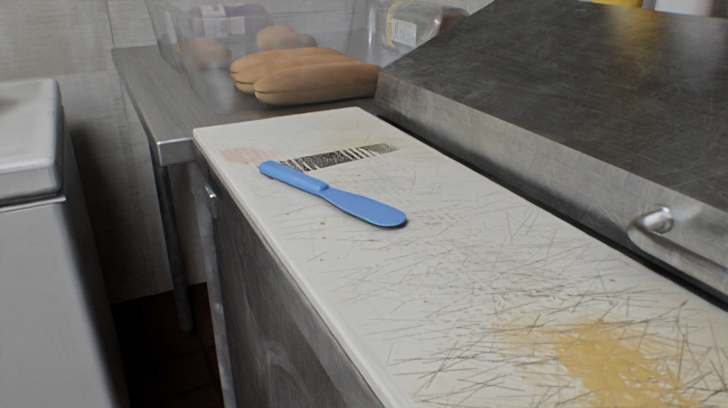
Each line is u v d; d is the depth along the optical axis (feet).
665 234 1.392
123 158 4.944
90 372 3.156
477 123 2.014
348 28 5.446
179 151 2.430
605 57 1.958
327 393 1.411
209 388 5.046
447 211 1.635
